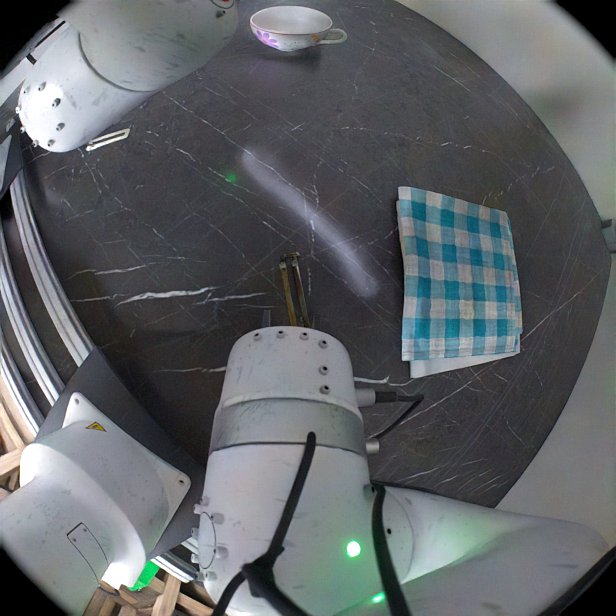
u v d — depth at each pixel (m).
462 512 0.087
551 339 0.285
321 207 0.245
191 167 0.229
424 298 0.241
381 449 0.240
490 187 0.281
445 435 0.251
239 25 0.248
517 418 0.269
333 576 0.063
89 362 0.181
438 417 0.251
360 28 0.278
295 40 0.215
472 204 0.257
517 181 0.293
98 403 0.180
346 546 0.074
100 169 0.213
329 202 0.247
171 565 0.178
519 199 0.290
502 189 0.285
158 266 0.221
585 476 0.169
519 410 0.270
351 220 0.249
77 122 0.069
